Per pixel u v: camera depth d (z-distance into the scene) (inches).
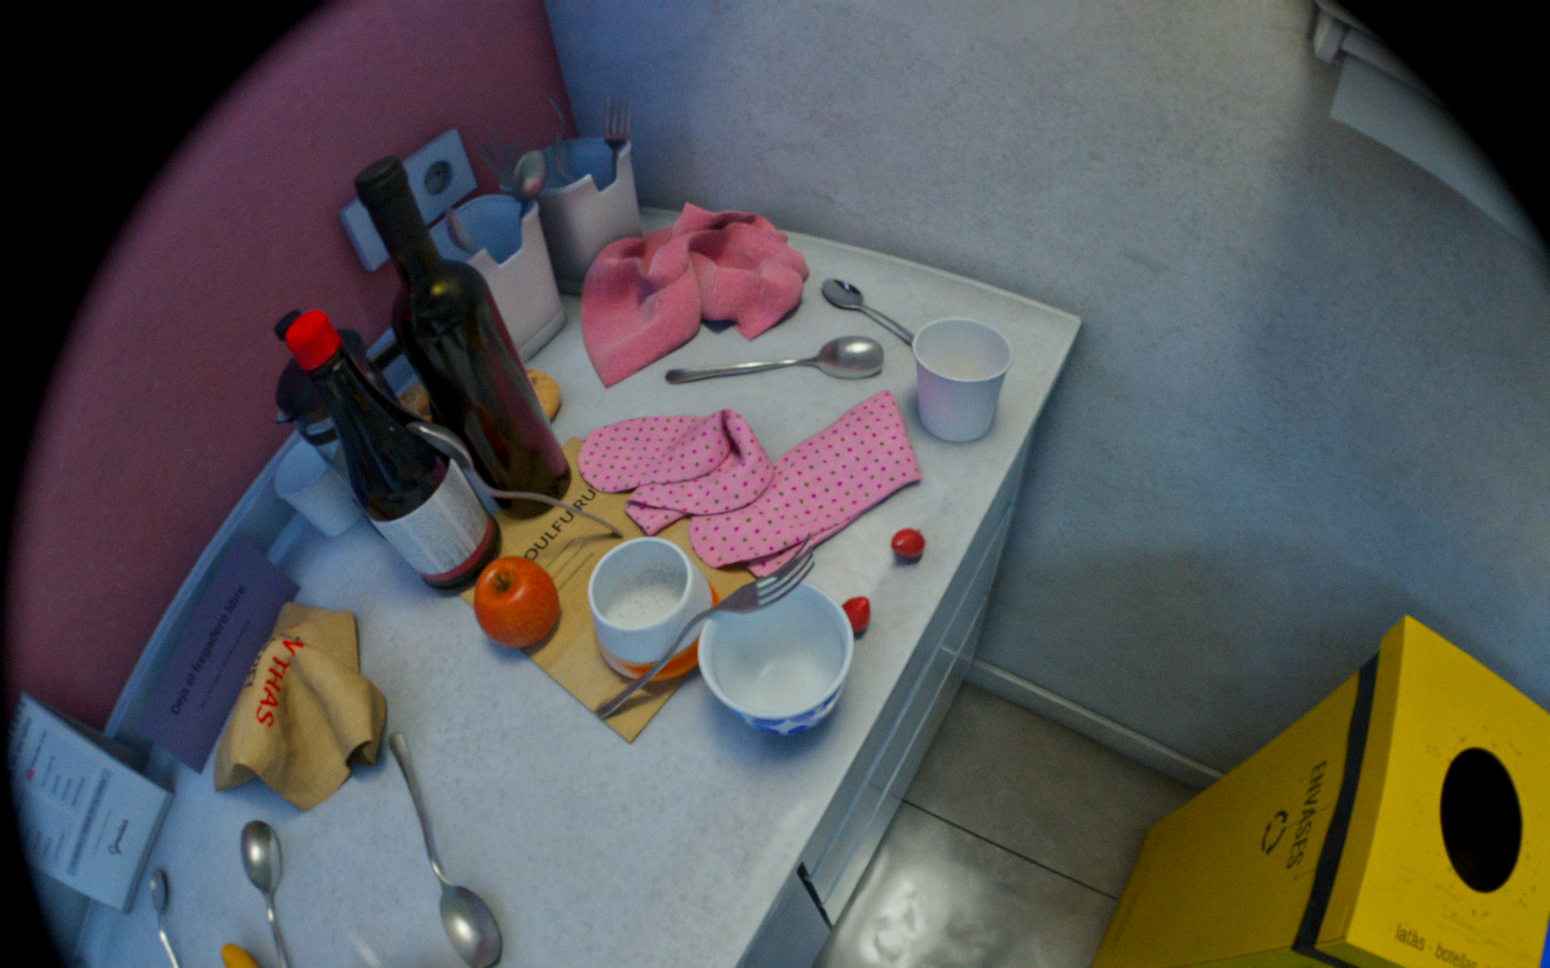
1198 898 33.75
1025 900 49.95
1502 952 16.13
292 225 17.77
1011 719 55.81
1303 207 16.52
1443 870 17.88
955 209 24.30
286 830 18.60
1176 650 40.73
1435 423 19.38
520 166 20.31
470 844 18.43
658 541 18.90
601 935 17.35
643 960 17.07
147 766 19.57
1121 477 32.13
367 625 21.61
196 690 19.17
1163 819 48.21
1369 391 20.50
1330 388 21.60
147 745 19.56
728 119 24.48
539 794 19.00
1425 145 10.27
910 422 23.81
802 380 24.87
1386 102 10.08
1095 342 26.55
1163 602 37.89
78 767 14.69
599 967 16.99
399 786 19.19
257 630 21.15
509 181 23.12
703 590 19.07
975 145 21.32
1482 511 20.45
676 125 25.64
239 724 16.05
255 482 21.93
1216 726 44.86
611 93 24.90
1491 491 19.47
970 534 21.83
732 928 17.37
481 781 19.20
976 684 56.72
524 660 20.74
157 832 18.37
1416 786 19.27
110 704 17.77
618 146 23.75
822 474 22.62
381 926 17.38
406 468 17.08
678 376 24.94
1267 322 21.15
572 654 20.60
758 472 22.14
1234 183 17.38
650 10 20.13
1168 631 39.71
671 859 18.17
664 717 19.81
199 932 16.96
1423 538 23.70
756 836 18.35
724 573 21.47
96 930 16.53
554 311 26.09
